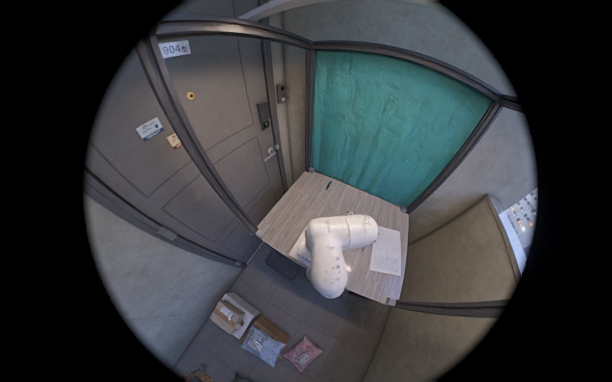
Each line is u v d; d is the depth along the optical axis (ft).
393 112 1.610
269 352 1.725
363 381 1.420
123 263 0.633
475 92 0.712
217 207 2.189
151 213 1.032
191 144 0.768
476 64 0.558
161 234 1.172
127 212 0.704
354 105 1.881
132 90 0.433
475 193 1.625
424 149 1.695
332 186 3.176
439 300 1.590
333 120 2.270
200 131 1.380
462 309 0.483
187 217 1.612
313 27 1.277
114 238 0.557
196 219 1.794
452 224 2.302
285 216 2.575
